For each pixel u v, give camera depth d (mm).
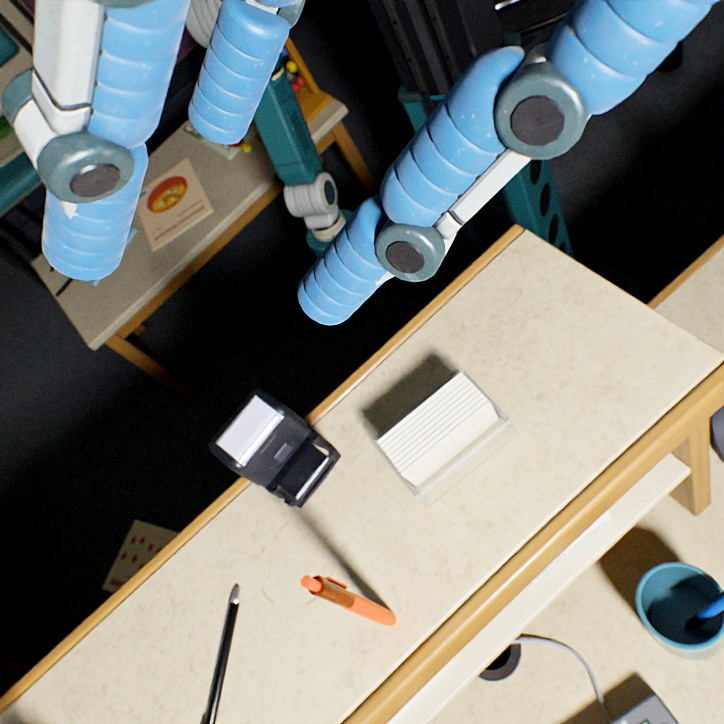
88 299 1973
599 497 531
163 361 2356
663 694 747
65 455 2324
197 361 2295
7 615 2102
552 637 810
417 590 551
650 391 553
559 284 631
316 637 566
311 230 1245
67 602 2039
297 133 1107
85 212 134
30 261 2931
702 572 694
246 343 2247
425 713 668
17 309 2808
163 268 1912
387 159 2390
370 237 151
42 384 2537
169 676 601
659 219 1868
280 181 1989
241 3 161
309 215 1204
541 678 796
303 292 176
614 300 602
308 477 566
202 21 960
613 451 542
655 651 766
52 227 142
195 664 597
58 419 2419
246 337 2260
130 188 132
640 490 685
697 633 753
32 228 3040
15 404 2541
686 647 672
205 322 2367
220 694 571
